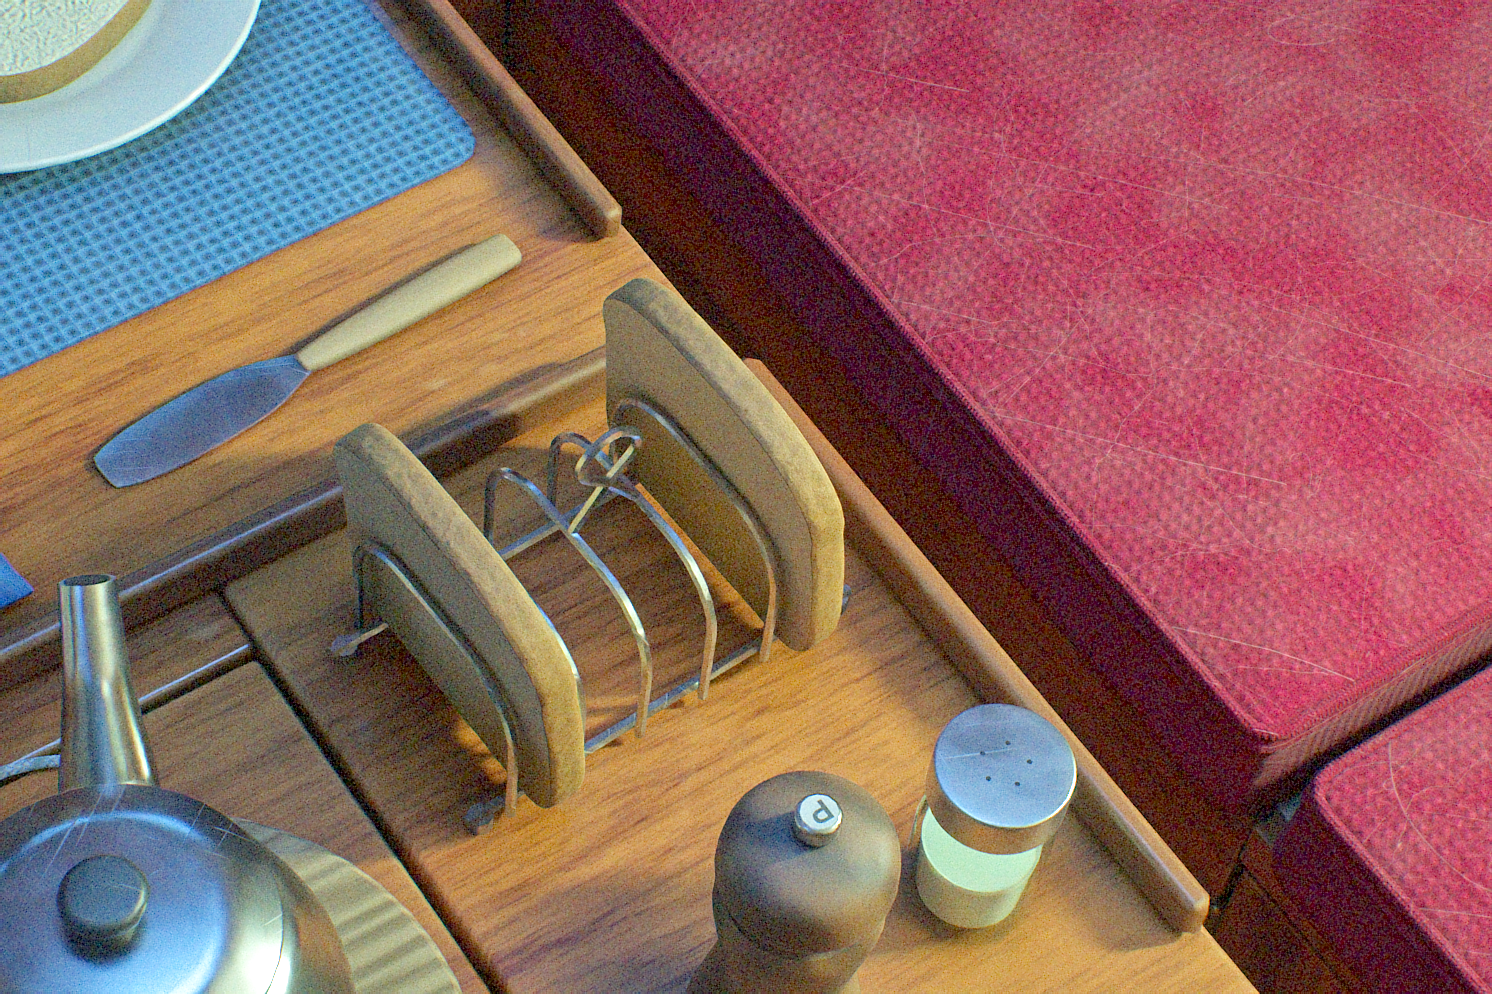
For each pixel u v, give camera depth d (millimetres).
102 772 853
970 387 1433
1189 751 1390
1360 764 1337
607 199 1061
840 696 976
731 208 1535
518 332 1045
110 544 983
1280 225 1482
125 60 1086
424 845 933
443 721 957
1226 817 1420
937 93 1517
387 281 1053
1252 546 1387
